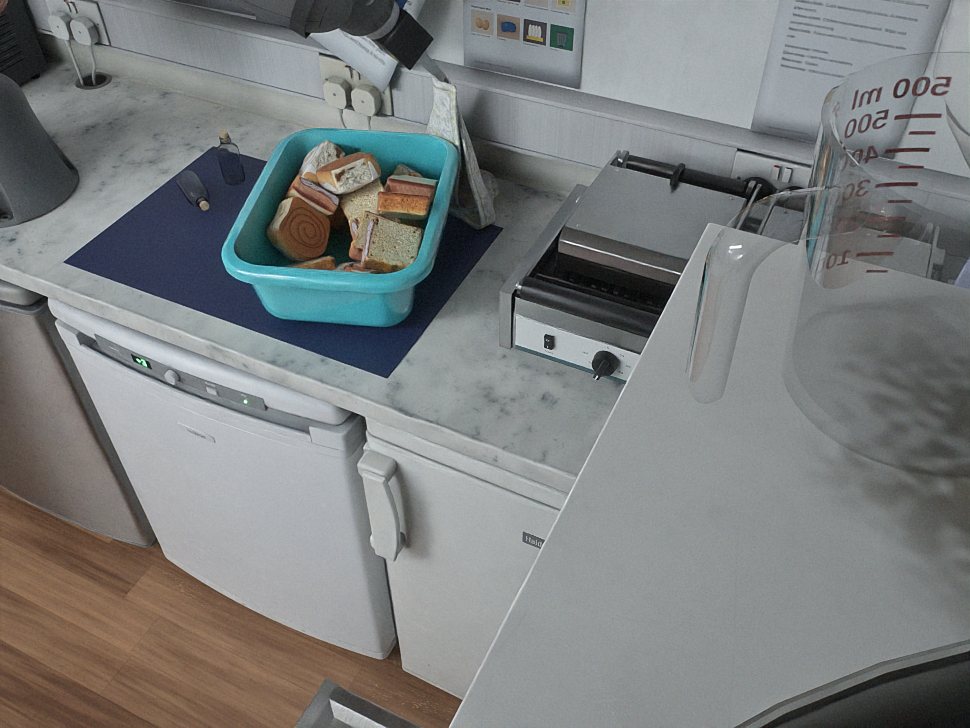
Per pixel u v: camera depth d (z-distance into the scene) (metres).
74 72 1.970
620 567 0.284
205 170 1.681
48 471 1.990
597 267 1.201
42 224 1.569
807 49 1.265
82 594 2.064
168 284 1.445
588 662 0.262
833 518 0.296
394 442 1.309
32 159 1.554
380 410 1.259
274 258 1.419
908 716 0.097
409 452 1.314
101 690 1.900
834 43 1.244
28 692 1.899
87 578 2.094
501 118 1.522
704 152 1.392
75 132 1.789
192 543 1.893
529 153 1.540
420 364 1.311
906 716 0.097
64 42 1.959
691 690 0.255
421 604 1.625
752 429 0.324
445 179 1.398
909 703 0.097
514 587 1.427
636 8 1.342
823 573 0.282
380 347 1.334
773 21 1.265
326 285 1.237
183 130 1.789
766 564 0.284
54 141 1.766
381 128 1.710
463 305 1.402
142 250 1.509
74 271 1.475
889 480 0.307
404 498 1.405
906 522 0.295
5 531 2.190
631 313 1.080
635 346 1.188
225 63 1.727
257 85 1.724
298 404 1.348
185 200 1.612
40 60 1.933
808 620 0.270
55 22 1.824
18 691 1.901
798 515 0.297
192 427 1.527
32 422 1.851
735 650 0.264
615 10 1.358
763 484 0.307
